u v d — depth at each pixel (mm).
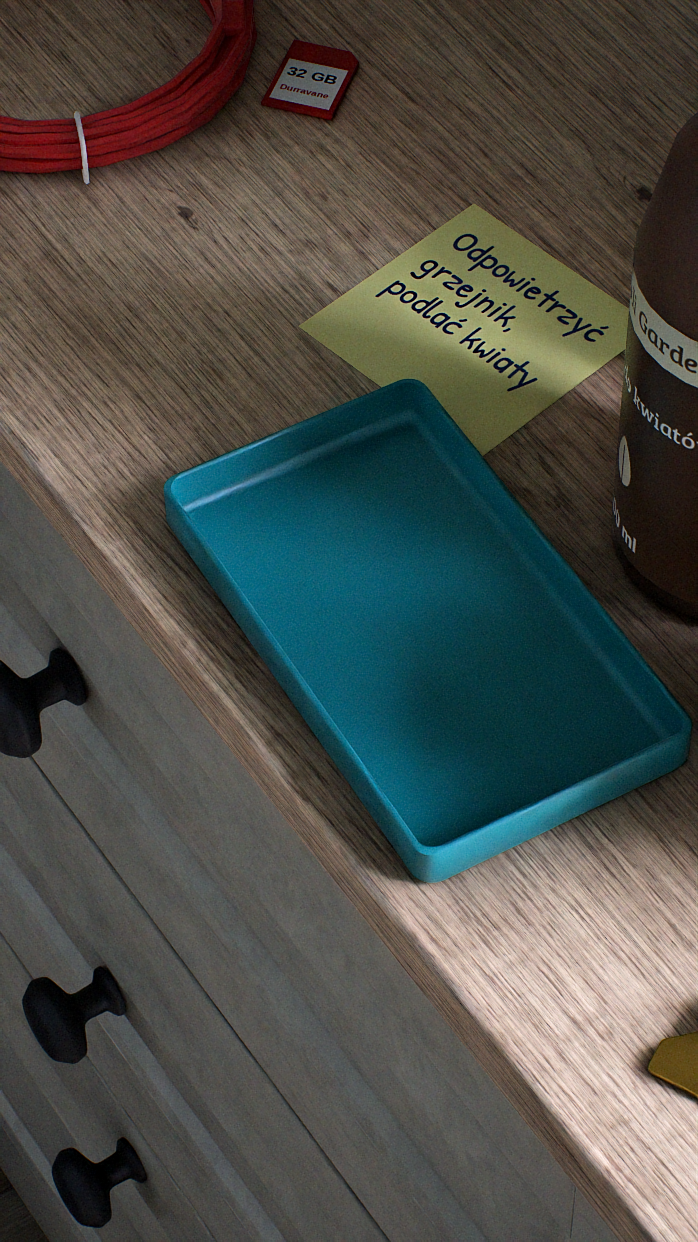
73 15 1019
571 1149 752
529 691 835
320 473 886
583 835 807
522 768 818
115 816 1019
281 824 865
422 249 946
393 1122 925
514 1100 772
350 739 825
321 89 991
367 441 893
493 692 835
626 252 945
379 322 927
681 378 782
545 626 849
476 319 927
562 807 801
